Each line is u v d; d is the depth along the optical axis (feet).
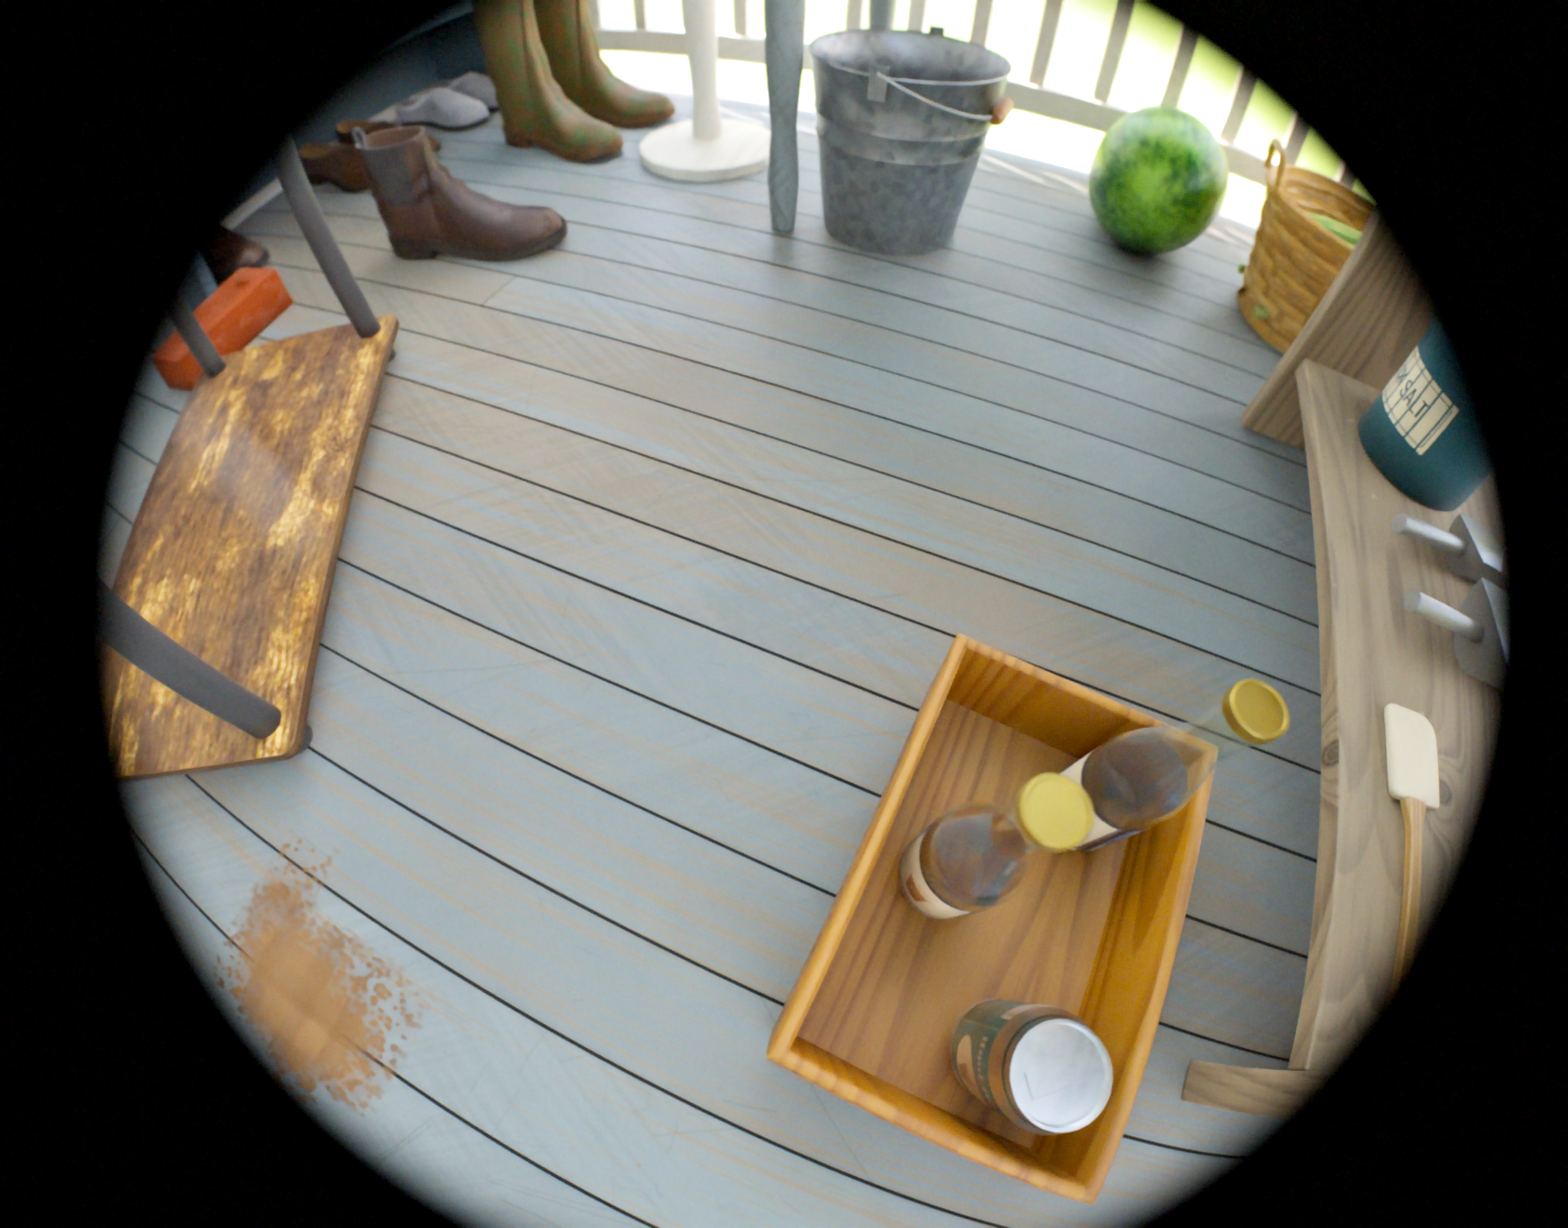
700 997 1.339
